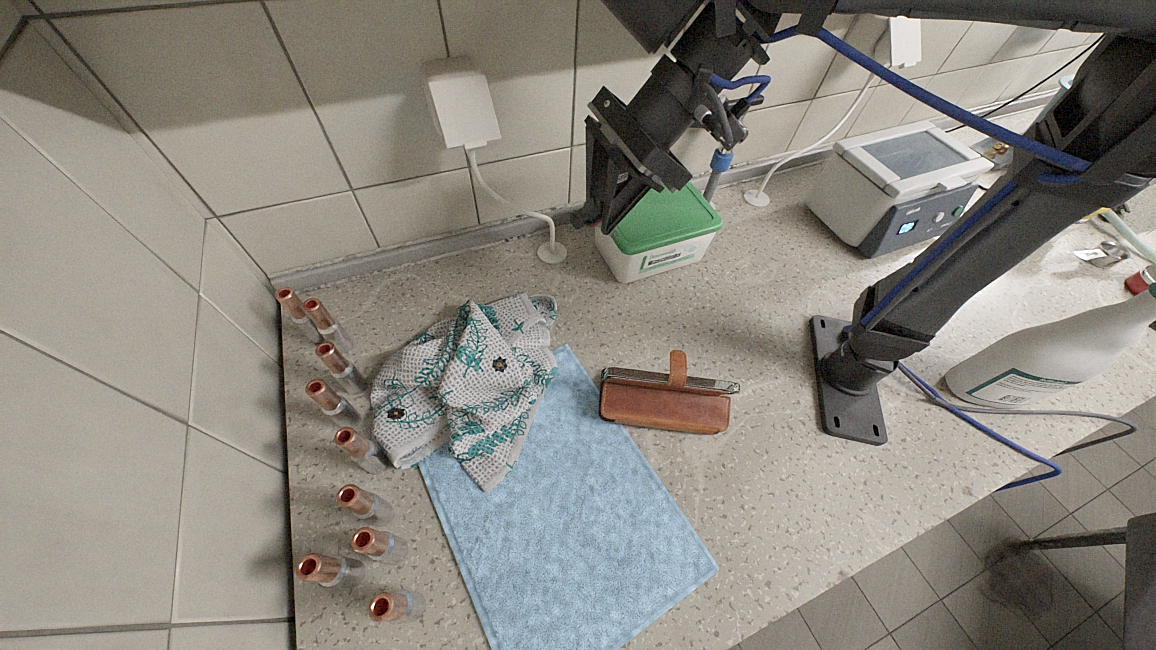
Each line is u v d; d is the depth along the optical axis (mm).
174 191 445
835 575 439
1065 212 309
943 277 387
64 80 341
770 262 690
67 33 337
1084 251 705
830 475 498
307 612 398
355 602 405
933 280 395
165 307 374
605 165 425
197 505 337
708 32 327
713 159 672
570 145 610
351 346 556
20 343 243
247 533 387
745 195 778
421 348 502
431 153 536
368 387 529
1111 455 1474
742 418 532
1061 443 536
